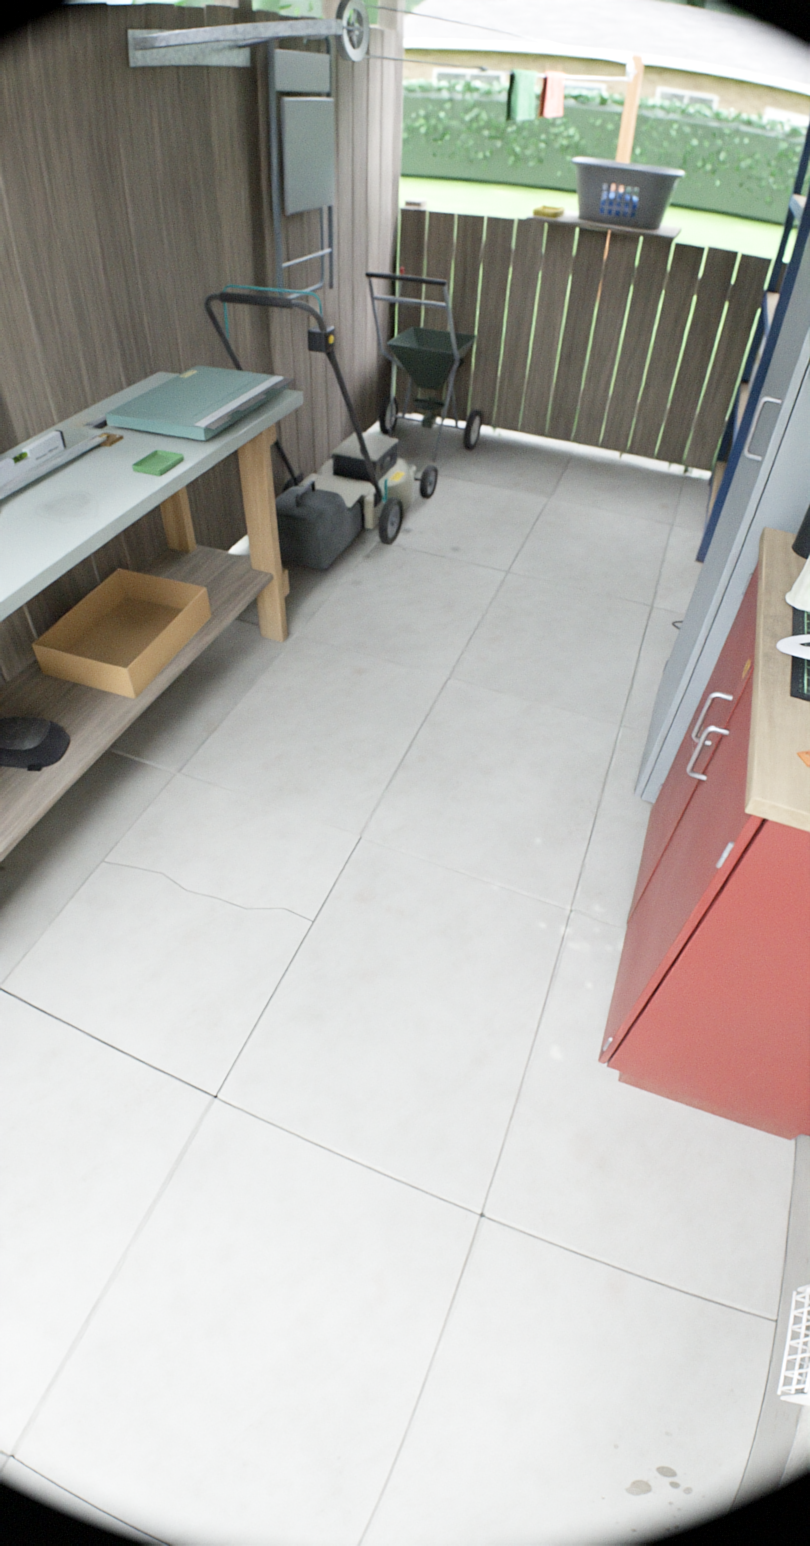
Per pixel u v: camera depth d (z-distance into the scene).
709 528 2.836
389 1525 0.927
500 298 3.351
